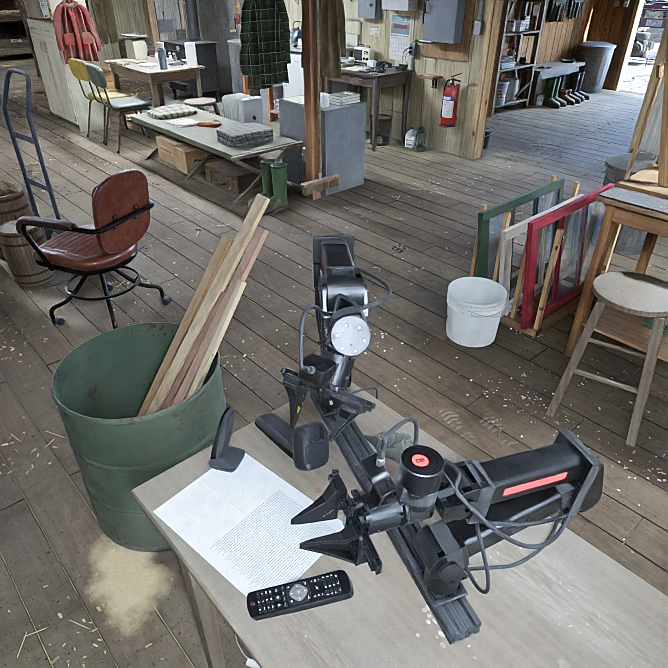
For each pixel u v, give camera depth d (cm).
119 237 281.4
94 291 347.7
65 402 185.6
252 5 387.5
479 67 535.9
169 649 167.4
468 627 93.5
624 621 97.5
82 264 282.9
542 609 99.3
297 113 476.7
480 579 104.0
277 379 275.1
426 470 77.3
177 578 186.6
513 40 757.6
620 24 848.6
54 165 560.4
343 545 77.8
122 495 178.7
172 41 771.2
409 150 607.3
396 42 596.0
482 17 515.4
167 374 200.0
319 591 99.6
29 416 253.1
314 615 98.3
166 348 209.7
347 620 97.5
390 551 108.9
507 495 86.9
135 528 187.7
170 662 164.3
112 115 741.2
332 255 104.0
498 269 310.0
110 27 931.7
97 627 172.9
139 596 180.9
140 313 326.4
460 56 544.4
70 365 188.7
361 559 76.3
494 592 101.9
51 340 303.0
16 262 340.8
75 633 171.3
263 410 256.2
